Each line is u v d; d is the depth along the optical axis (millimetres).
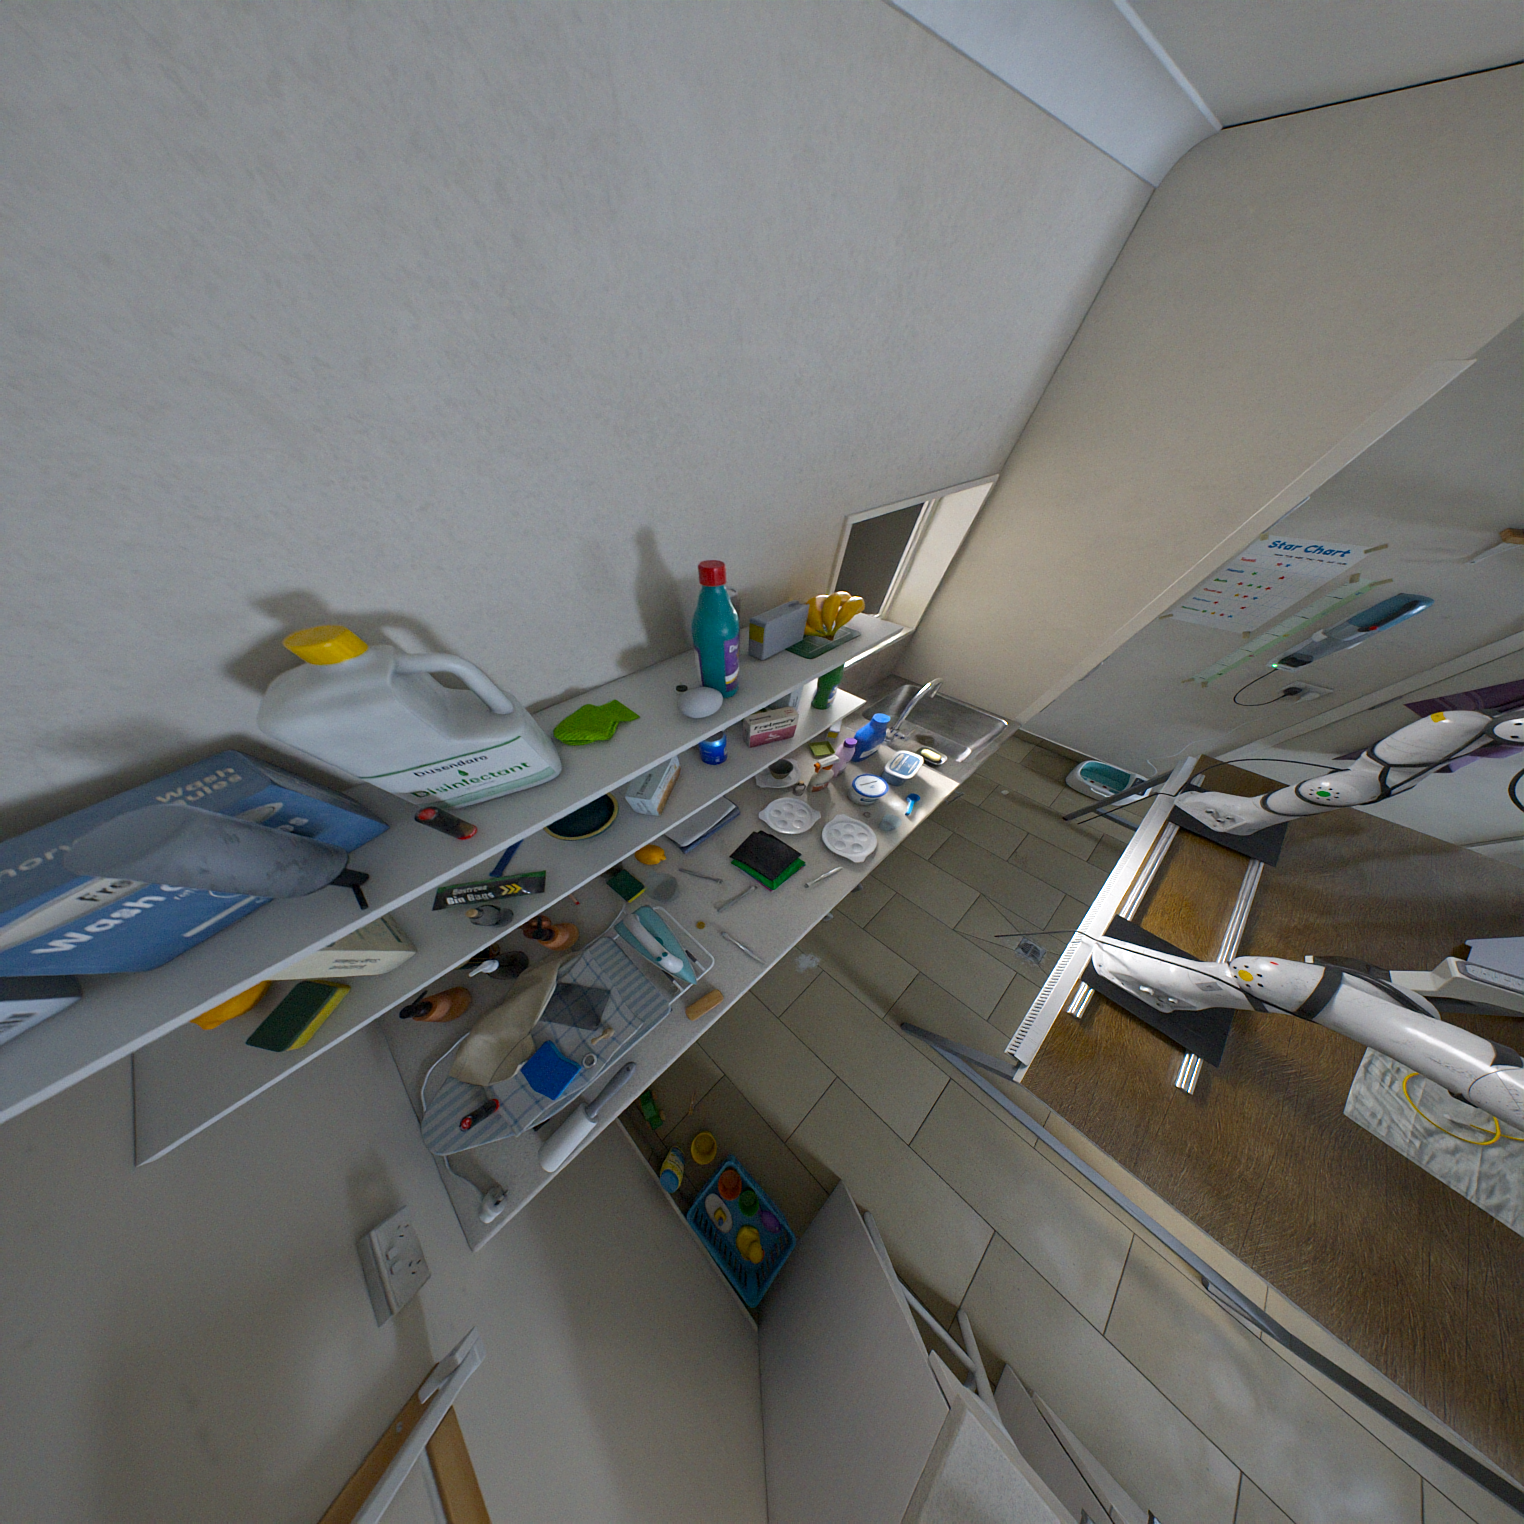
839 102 354
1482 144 527
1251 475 827
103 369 234
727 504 587
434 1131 701
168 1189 463
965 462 937
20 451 235
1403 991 657
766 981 1632
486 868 726
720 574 467
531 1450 516
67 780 348
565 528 464
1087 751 2426
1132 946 973
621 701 655
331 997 558
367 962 549
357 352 286
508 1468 488
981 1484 554
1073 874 1963
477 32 233
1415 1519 866
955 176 462
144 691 339
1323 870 1198
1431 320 618
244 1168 526
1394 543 1256
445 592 432
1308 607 1461
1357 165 580
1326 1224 707
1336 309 659
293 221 238
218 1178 500
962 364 694
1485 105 513
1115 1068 866
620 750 571
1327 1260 679
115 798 346
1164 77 499
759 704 647
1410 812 1670
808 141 360
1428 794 1598
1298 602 1469
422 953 621
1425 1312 641
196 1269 432
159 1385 365
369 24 214
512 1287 654
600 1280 784
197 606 324
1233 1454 919
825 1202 1198
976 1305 1067
